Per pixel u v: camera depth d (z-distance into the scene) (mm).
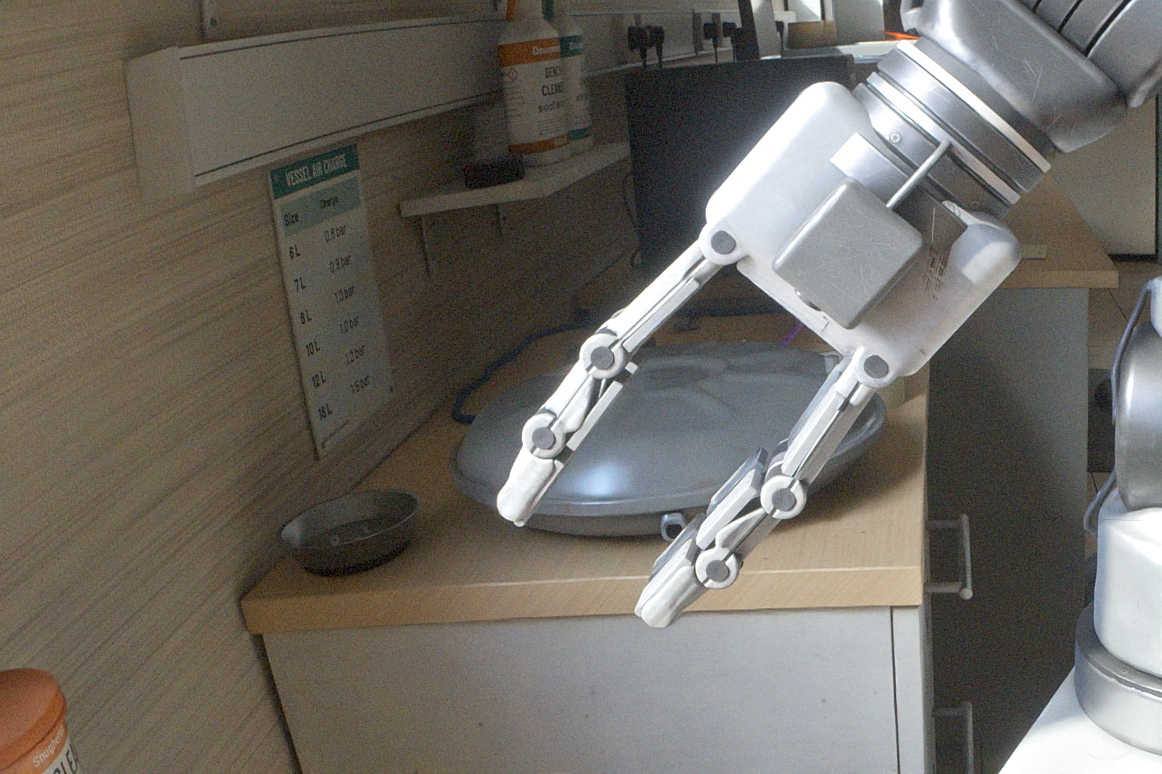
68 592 668
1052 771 882
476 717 921
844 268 362
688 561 435
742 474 450
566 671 898
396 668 902
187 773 808
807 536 887
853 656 882
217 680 848
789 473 419
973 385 1741
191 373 791
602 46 1646
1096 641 928
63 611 663
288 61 799
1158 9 326
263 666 916
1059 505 1831
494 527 943
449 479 1048
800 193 370
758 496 441
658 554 876
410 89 1026
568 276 1686
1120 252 5330
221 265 815
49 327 624
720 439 846
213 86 704
